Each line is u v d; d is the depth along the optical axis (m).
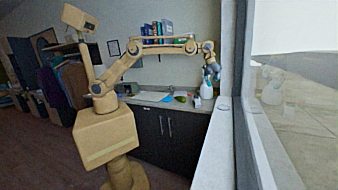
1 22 3.398
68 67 1.671
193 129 1.023
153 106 1.143
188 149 1.110
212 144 0.479
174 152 1.201
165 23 1.142
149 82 1.662
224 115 0.685
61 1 1.999
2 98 4.091
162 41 1.219
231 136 0.513
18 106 3.607
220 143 0.480
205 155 0.430
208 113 0.915
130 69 1.750
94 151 0.696
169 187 1.231
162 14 1.316
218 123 0.614
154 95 1.348
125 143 0.798
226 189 0.319
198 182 0.343
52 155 1.821
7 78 4.604
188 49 0.653
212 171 0.371
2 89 4.406
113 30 1.684
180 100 1.078
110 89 0.827
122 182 0.944
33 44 2.845
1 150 2.042
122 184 0.947
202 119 0.959
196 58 1.288
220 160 0.405
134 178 1.092
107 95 0.789
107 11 1.636
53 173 1.513
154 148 1.319
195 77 1.352
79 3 1.828
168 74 1.494
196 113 0.967
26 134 2.468
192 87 1.387
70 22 0.749
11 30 3.247
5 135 2.503
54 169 1.571
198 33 1.210
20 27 2.953
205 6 1.118
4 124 3.020
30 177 1.487
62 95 2.309
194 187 0.331
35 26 2.615
